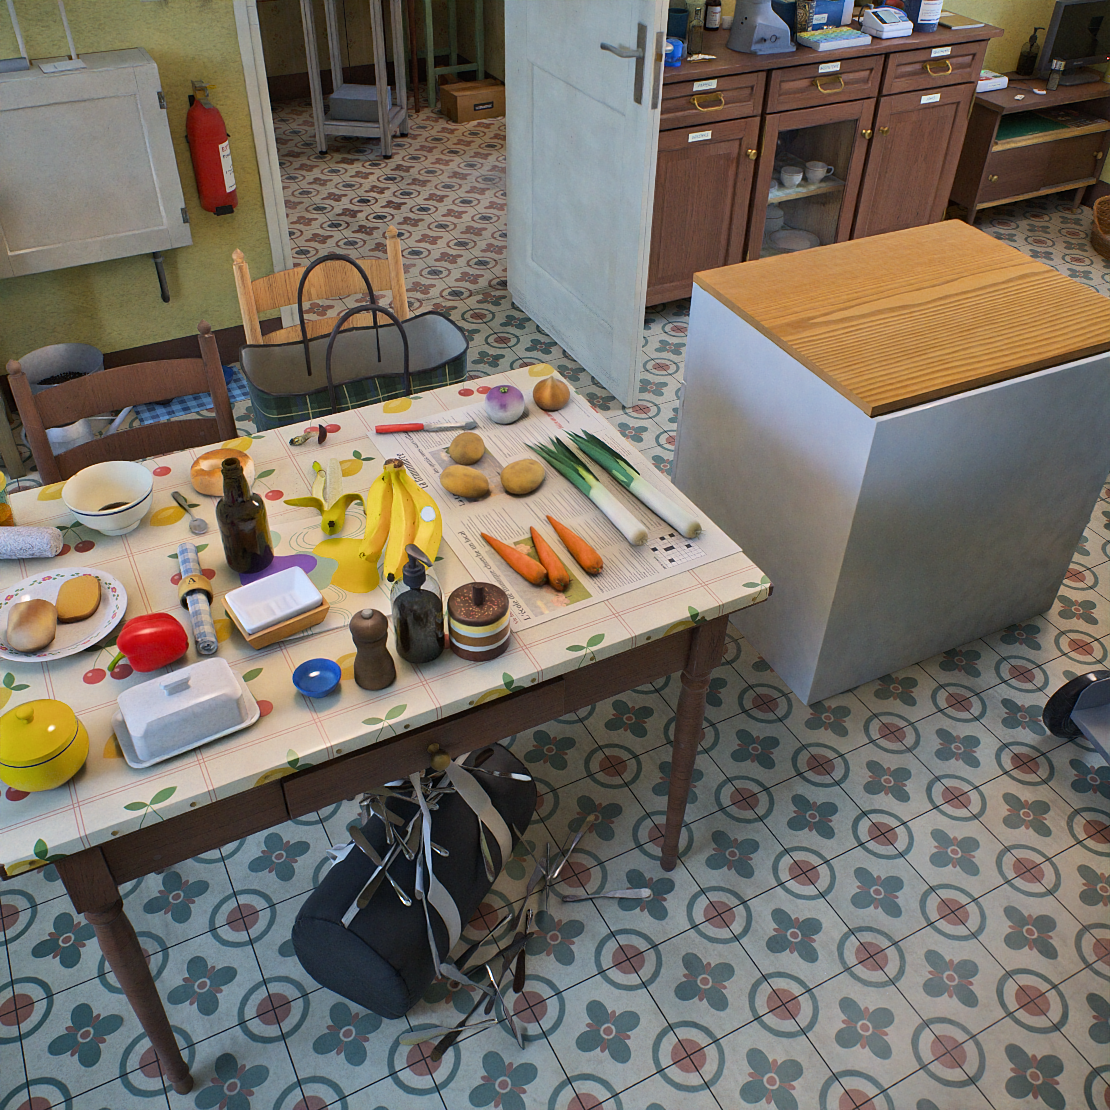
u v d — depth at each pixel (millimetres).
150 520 1708
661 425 3331
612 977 1923
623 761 2305
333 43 5089
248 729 1377
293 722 1388
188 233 3083
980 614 2546
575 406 1991
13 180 2796
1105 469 2412
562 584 1579
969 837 2168
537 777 2267
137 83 2796
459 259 4236
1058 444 2262
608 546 1676
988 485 2234
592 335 3457
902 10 3586
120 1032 1827
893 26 3554
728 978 1925
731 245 3723
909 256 2452
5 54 2775
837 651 2352
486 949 1961
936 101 3782
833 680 2418
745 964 1946
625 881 2076
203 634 1464
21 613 1459
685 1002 1889
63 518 1708
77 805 1281
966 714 2425
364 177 4898
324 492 1773
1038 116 4488
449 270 4157
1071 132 4369
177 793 1297
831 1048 1829
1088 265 4307
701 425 2513
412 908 1780
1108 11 4236
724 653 2563
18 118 2719
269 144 3225
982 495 2246
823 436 2101
